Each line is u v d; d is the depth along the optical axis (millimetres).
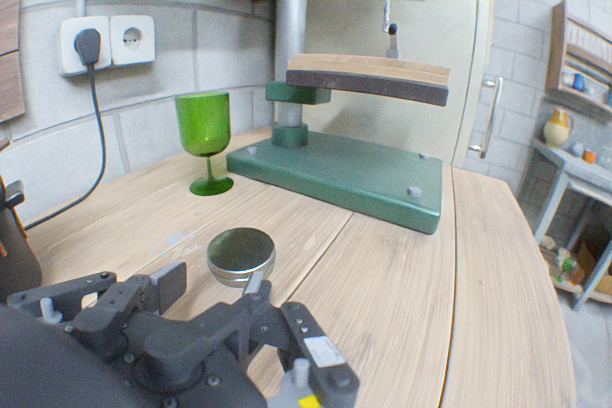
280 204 335
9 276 109
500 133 1365
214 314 79
